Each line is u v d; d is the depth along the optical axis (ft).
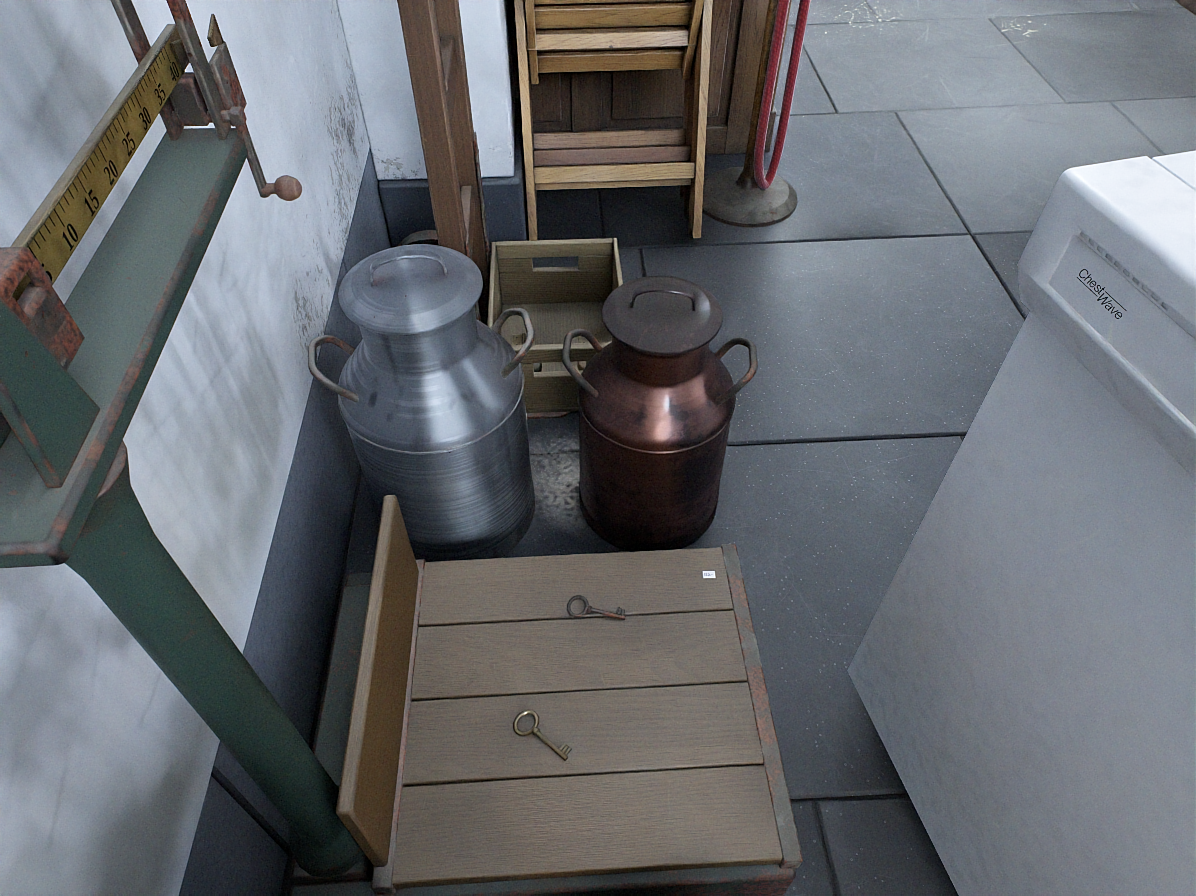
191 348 2.840
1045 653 2.485
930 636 3.114
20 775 1.906
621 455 4.061
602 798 3.272
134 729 2.385
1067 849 2.569
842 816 3.700
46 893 1.982
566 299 6.032
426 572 3.980
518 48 5.771
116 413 1.607
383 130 5.657
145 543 1.750
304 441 4.013
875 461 5.096
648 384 3.877
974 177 7.305
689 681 3.601
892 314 6.048
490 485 4.147
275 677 3.503
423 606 3.854
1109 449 2.094
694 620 3.801
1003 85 8.469
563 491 4.940
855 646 4.254
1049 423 2.283
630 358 3.815
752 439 5.221
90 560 1.662
